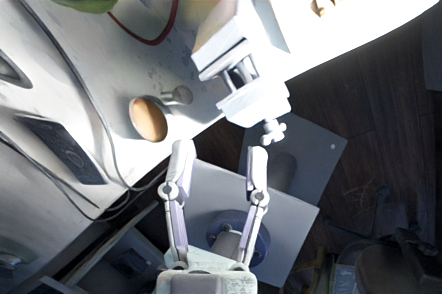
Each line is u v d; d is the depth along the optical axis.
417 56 0.588
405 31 0.544
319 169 0.954
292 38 0.172
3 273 0.552
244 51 0.149
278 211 0.501
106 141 0.262
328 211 1.148
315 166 0.944
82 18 0.179
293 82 0.688
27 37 0.194
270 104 0.192
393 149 0.864
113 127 0.247
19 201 0.354
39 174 0.306
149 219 1.241
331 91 0.708
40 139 0.253
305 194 1.062
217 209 0.504
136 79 0.206
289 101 0.744
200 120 0.247
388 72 0.638
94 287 1.157
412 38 0.554
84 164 0.278
